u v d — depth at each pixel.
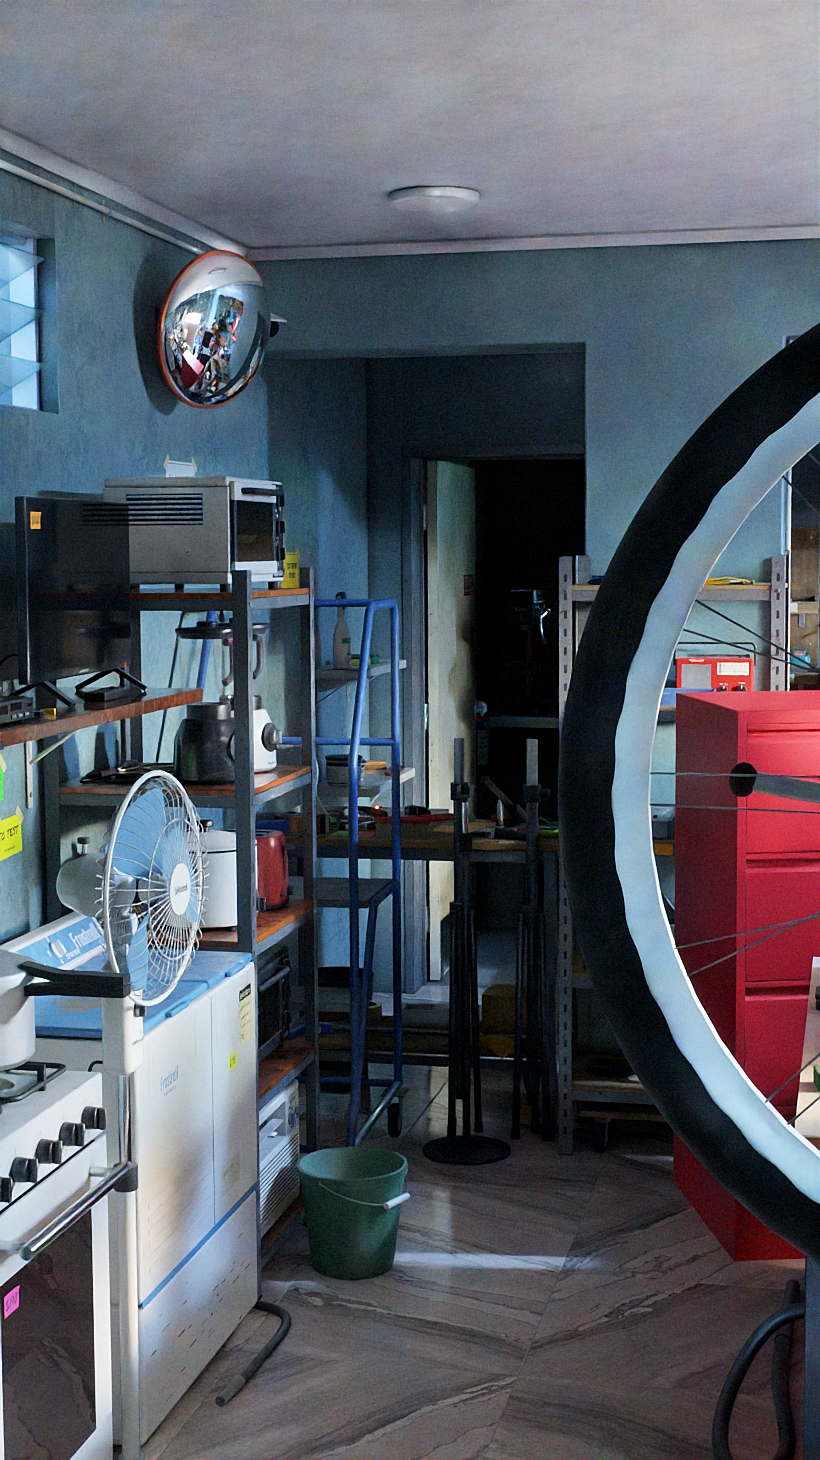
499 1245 4.916
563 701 5.528
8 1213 2.894
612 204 5.259
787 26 3.471
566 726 1.220
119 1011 3.409
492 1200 5.255
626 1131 5.868
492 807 10.281
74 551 4.077
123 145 4.449
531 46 3.597
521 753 10.271
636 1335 4.348
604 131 4.336
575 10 3.358
